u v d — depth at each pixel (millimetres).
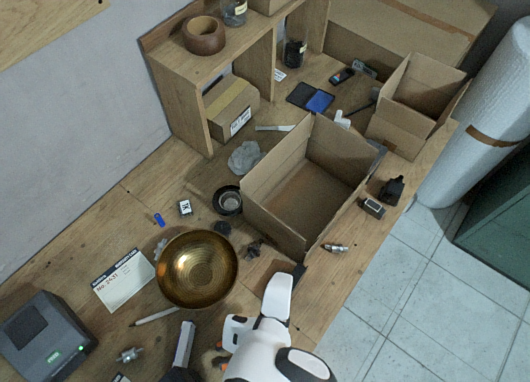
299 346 901
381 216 1057
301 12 1353
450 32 1331
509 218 1551
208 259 1005
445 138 1238
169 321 928
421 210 2055
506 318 1760
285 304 683
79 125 901
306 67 1409
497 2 1440
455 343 1701
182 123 1107
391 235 1975
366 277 1856
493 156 1567
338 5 1407
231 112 1152
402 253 1923
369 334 1717
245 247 1031
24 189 873
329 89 1350
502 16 1464
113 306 942
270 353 562
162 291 901
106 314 935
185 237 983
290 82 1366
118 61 889
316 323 929
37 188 903
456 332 1725
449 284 1842
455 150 1640
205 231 983
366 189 1132
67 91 820
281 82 1366
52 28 704
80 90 847
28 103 760
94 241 1036
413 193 1127
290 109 1298
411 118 1043
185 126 1108
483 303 1795
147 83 1013
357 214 1088
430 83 1185
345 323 1741
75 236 1043
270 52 1121
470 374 1635
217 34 882
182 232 967
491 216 1610
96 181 1066
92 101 893
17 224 915
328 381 529
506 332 1728
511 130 1414
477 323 1747
